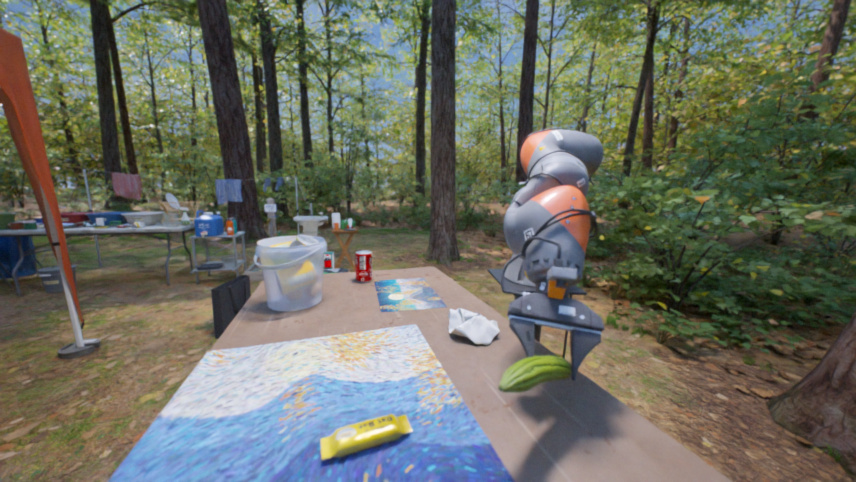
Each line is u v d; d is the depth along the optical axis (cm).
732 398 165.1
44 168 174.1
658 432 40.8
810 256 478.0
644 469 35.2
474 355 59.4
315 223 371.4
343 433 37.0
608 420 42.8
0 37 152.9
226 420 41.2
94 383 167.1
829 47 1449.0
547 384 50.7
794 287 277.6
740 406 158.9
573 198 50.9
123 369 180.8
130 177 408.4
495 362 57.1
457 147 3266.4
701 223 253.7
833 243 416.1
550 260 47.0
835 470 122.4
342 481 32.8
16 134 171.3
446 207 466.1
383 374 52.4
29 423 138.2
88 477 113.0
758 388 170.9
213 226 340.7
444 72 424.3
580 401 46.7
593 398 47.4
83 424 138.3
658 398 164.0
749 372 190.7
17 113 159.2
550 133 79.1
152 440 37.5
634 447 38.3
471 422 41.8
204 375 50.8
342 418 42.0
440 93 431.8
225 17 562.2
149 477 32.9
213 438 38.2
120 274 378.2
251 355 57.6
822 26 1676.5
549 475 34.2
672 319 216.4
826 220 149.4
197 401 44.8
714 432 140.8
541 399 46.9
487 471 34.4
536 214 51.8
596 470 34.9
